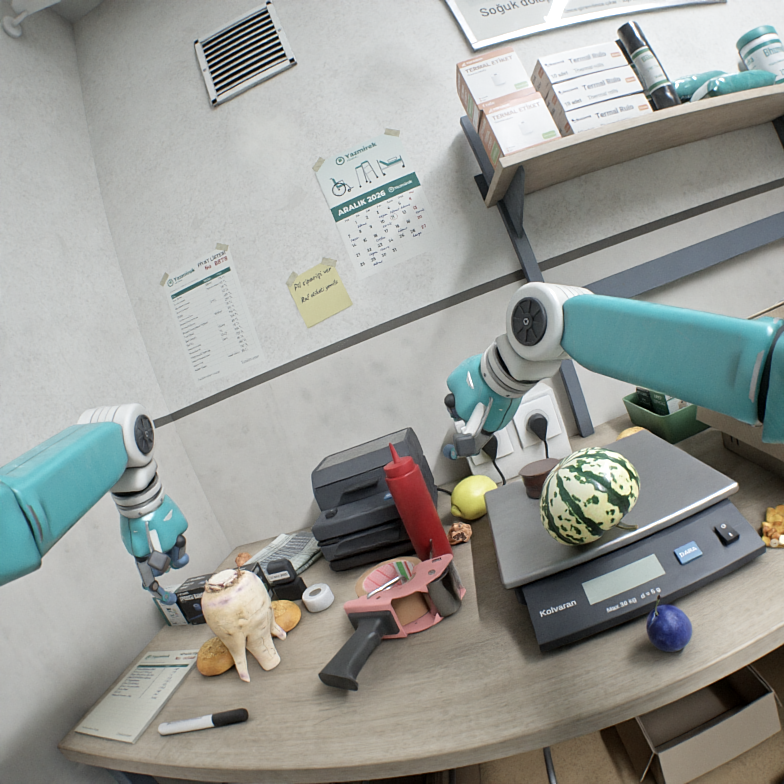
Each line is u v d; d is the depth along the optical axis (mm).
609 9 807
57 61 862
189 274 998
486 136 724
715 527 379
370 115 913
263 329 996
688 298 890
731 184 842
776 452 387
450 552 646
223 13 906
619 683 301
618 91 652
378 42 886
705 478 442
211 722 401
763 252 852
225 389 1024
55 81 851
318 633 563
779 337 182
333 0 879
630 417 849
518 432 840
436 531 634
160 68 941
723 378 216
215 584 486
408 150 916
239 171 957
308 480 1030
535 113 657
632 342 273
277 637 582
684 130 709
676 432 675
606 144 677
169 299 1010
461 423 858
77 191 899
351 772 316
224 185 964
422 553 635
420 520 626
